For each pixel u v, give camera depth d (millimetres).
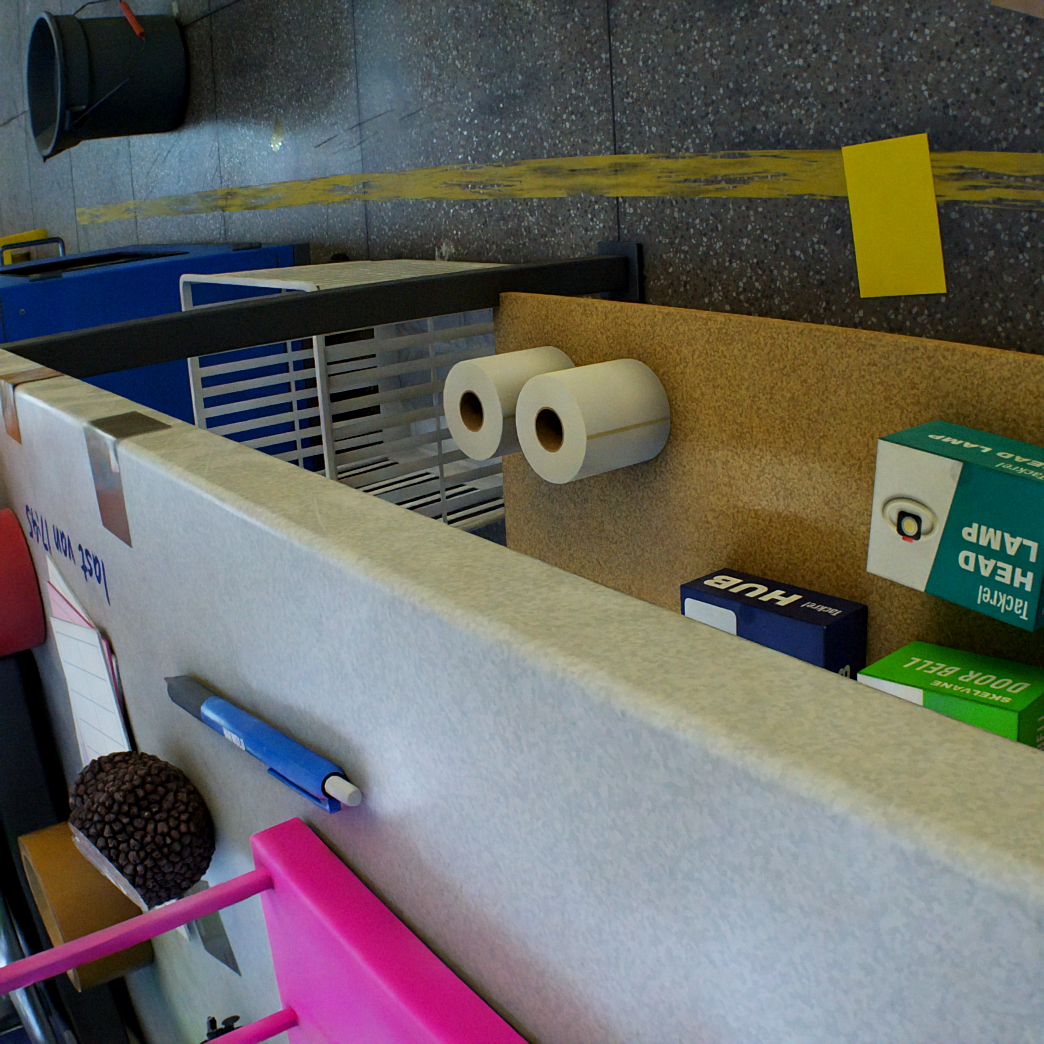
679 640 190
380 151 1664
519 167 1406
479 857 224
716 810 160
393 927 258
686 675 177
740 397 935
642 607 205
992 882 122
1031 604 663
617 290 1303
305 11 1754
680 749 164
